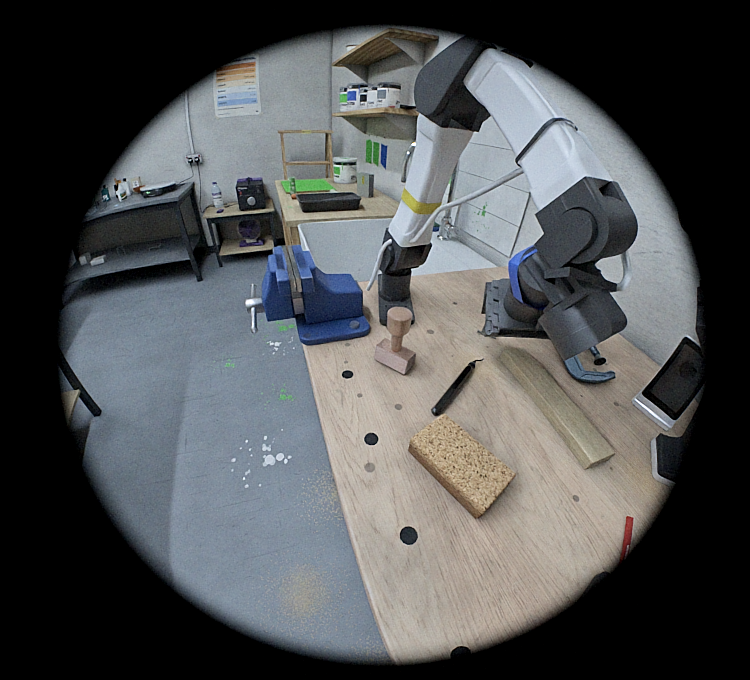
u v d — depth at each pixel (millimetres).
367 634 768
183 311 2077
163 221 2586
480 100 267
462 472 298
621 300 574
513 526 280
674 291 460
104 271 2081
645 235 493
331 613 812
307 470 1208
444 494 306
